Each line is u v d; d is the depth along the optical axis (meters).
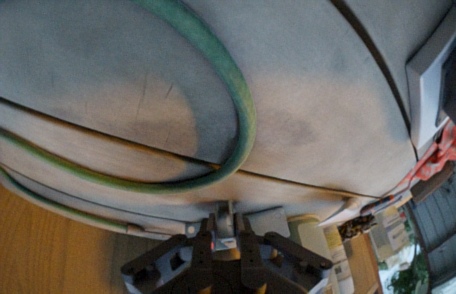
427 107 0.077
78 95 0.068
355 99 0.091
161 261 0.093
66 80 0.060
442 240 1.496
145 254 0.093
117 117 0.082
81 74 0.060
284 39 0.064
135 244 0.268
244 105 0.077
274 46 0.067
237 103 0.078
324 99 0.090
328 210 0.258
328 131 0.110
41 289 0.097
